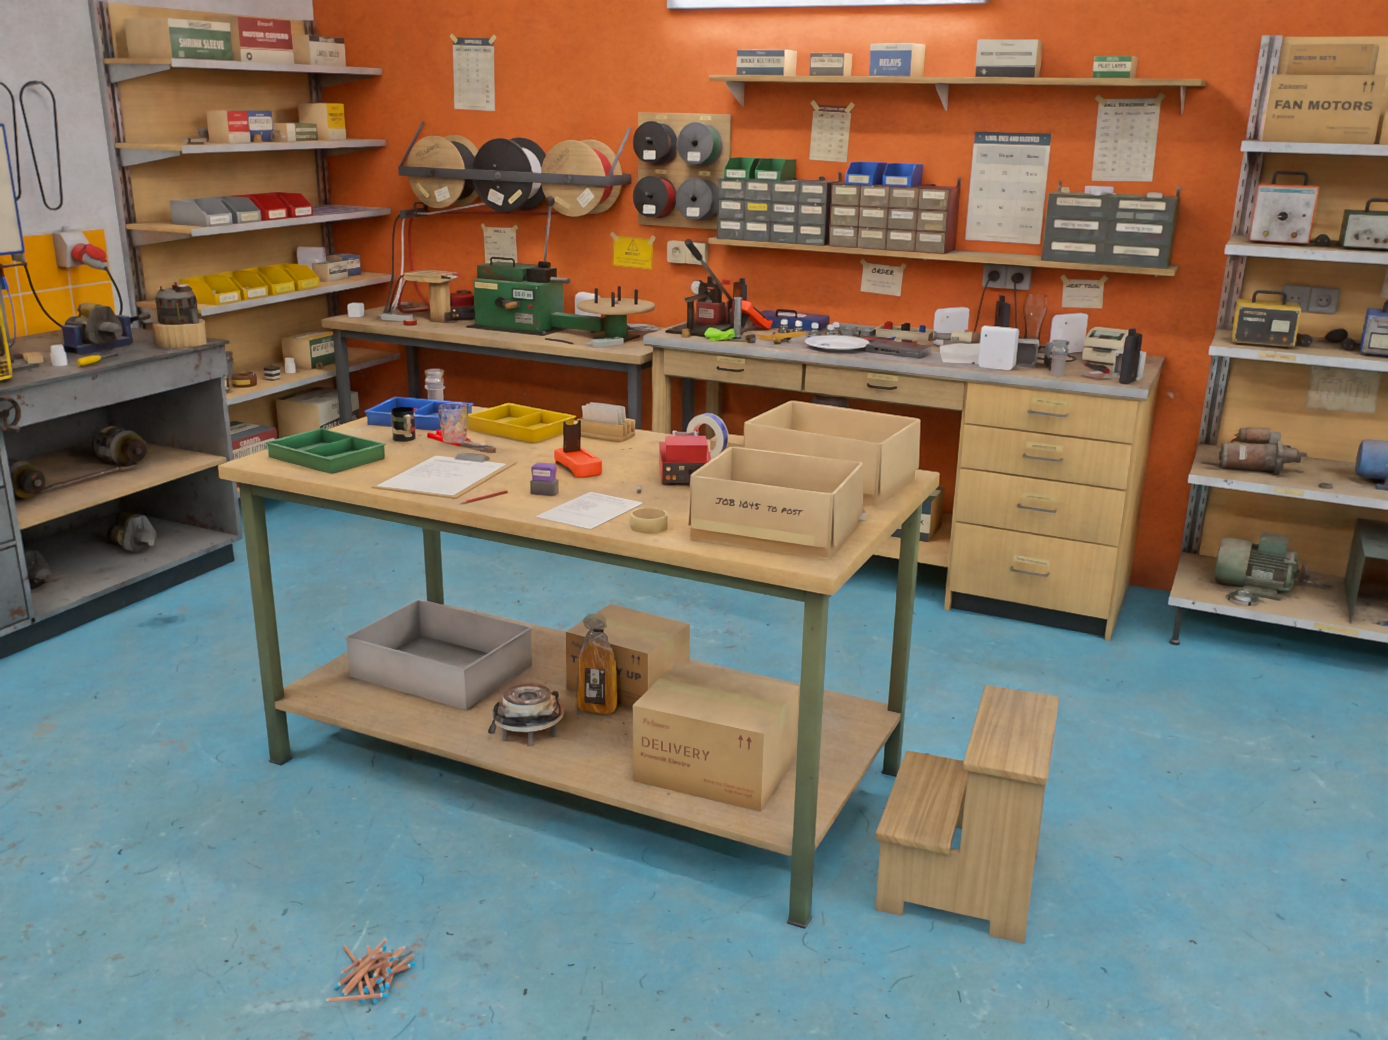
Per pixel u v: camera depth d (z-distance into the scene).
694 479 2.463
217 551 4.546
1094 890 2.771
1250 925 2.662
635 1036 2.315
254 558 3.040
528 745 2.977
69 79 4.383
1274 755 3.366
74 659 3.807
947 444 4.706
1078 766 3.292
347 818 2.996
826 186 4.446
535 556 4.731
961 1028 2.350
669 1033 2.324
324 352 5.398
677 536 2.528
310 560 4.650
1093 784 3.206
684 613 4.229
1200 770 3.283
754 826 2.660
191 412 4.500
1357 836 2.996
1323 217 3.905
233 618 4.125
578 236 5.144
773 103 4.612
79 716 3.462
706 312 4.624
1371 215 3.570
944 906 2.628
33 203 4.330
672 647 3.206
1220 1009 2.412
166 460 4.432
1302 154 3.880
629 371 4.579
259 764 3.231
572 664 3.232
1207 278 4.135
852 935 2.607
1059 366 3.895
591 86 4.918
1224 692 3.725
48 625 3.934
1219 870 2.852
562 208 4.927
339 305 5.818
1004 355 3.967
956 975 2.493
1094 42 4.075
